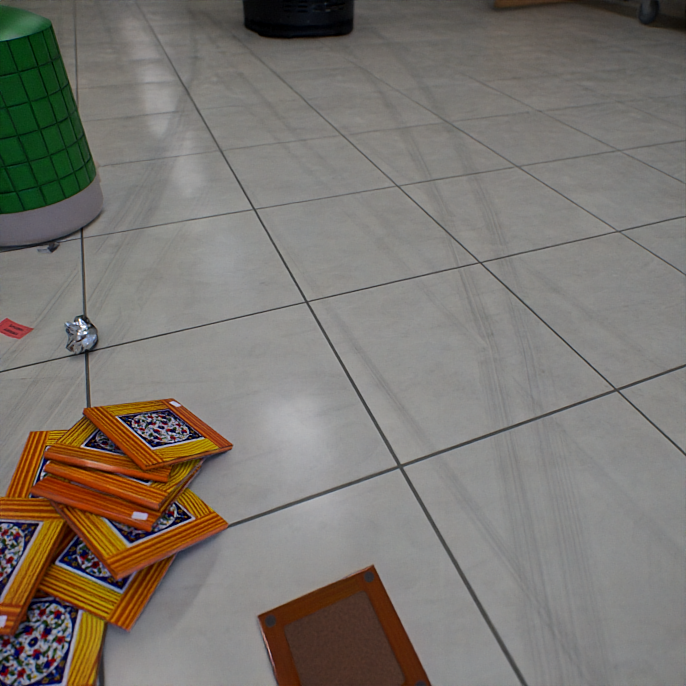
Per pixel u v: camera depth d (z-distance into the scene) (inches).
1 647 14.96
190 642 15.66
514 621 16.35
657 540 18.52
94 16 89.44
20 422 21.86
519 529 18.74
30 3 98.31
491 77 65.04
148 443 18.56
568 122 52.79
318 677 14.78
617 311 28.77
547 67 69.76
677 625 16.34
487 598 16.87
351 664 15.06
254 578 17.18
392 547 18.12
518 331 27.24
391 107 54.89
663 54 78.11
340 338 26.46
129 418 19.75
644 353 26.17
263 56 70.26
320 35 81.34
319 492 19.74
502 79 64.54
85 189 32.91
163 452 18.34
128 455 17.70
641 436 22.12
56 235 32.36
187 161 42.89
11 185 29.11
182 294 28.96
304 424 22.18
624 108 56.95
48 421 21.94
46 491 16.15
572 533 18.67
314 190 39.30
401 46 76.86
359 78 63.07
